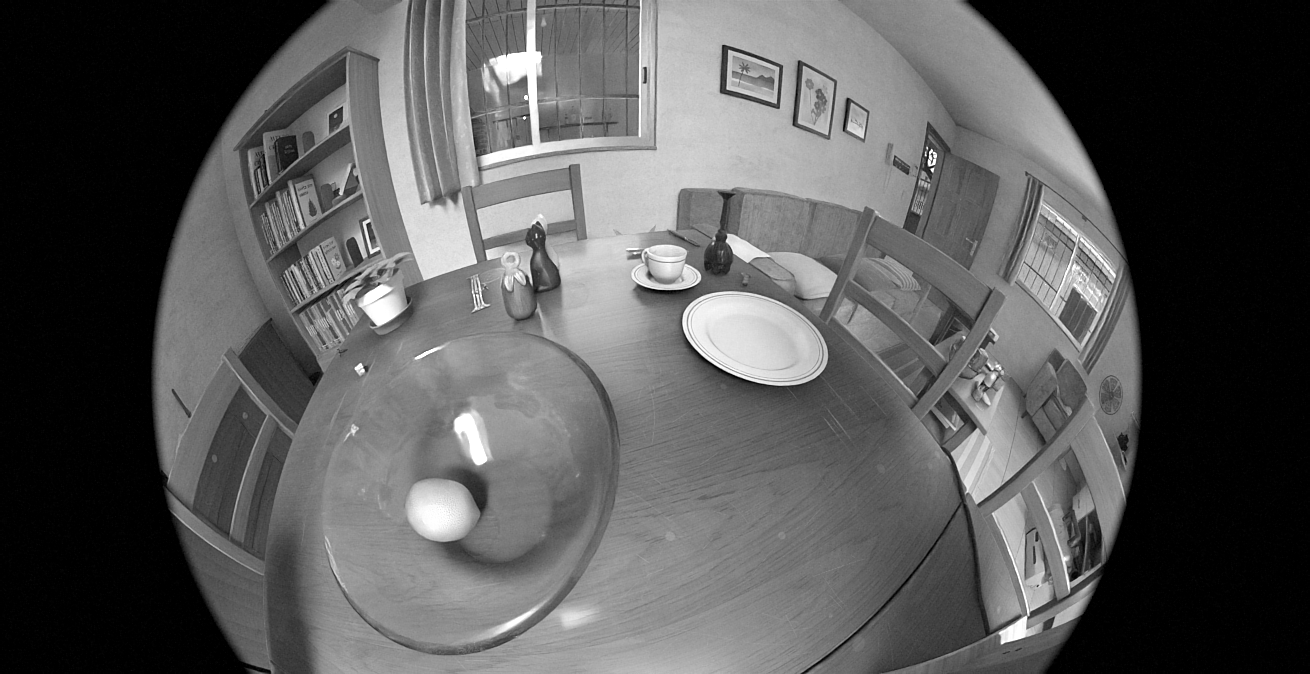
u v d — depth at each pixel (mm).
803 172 1396
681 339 340
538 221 377
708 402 271
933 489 181
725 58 769
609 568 165
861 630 112
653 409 265
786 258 1135
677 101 956
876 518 175
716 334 340
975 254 1524
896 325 480
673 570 165
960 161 1141
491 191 691
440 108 594
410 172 768
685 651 123
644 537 182
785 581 152
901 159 1359
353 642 70
